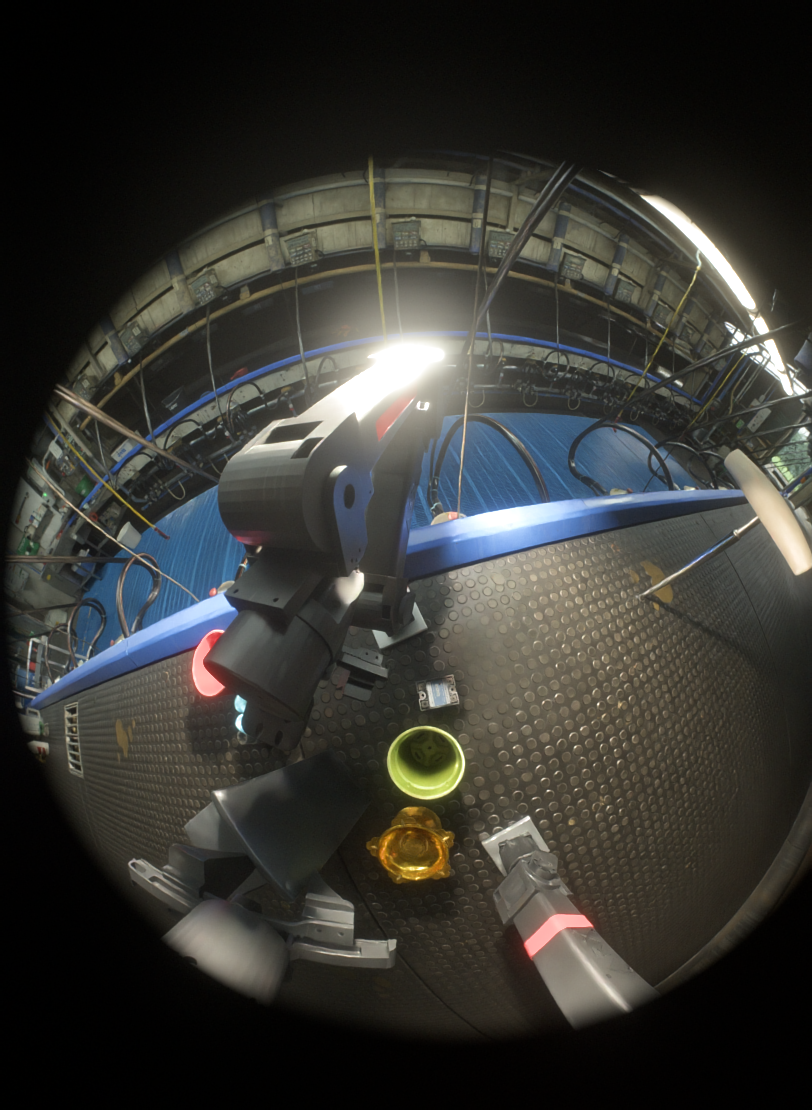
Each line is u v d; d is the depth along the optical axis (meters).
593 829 0.259
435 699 0.328
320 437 0.083
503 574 0.441
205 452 1.593
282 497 0.079
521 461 1.908
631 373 1.993
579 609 0.422
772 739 0.279
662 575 0.471
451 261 1.299
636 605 0.433
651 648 0.396
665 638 0.406
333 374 1.636
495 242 0.592
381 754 0.309
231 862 0.059
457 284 1.597
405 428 0.242
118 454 0.746
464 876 0.228
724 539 0.232
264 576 0.103
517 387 2.078
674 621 0.424
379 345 1.401
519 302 1.973
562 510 0.461
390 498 0.252
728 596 0.470
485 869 0.235
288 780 0.176
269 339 1.545
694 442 2.846
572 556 0.469
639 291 0.876
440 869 0.187
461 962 0.127
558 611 0.418
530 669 0.374
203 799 0.217
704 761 0.291
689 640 0.406
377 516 0.254
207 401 1.070
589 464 2.014
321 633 0.114
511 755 0.318
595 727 0.336
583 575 0.453
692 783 0.274
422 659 0.372
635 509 0.506
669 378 0.414
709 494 0.616
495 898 0.145
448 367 1.858
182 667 0.316
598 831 0.257
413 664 0.368
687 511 0.588
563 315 2.165
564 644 0.393
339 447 0.095
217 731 0.283
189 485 1.763
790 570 0.618
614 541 0.498
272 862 0.083
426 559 0.416
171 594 1.223
